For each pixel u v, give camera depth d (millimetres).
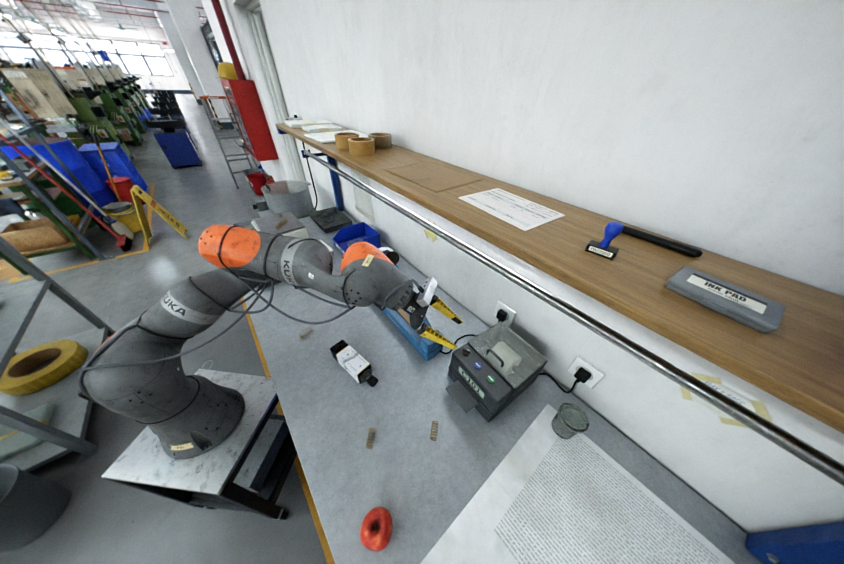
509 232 496
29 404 1384
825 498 481
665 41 423
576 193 619
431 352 903
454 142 857
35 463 1183
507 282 911
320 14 1198
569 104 562
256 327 1026
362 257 604
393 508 610
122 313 2070
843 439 436
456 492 639
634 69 463
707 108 415
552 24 532
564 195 643
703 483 645
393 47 911
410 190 662
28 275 2390
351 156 919
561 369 868
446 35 731
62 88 4448
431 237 1176
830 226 369
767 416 499
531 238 480
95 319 1758
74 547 1060
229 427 873
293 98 1912
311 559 1060
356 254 610
